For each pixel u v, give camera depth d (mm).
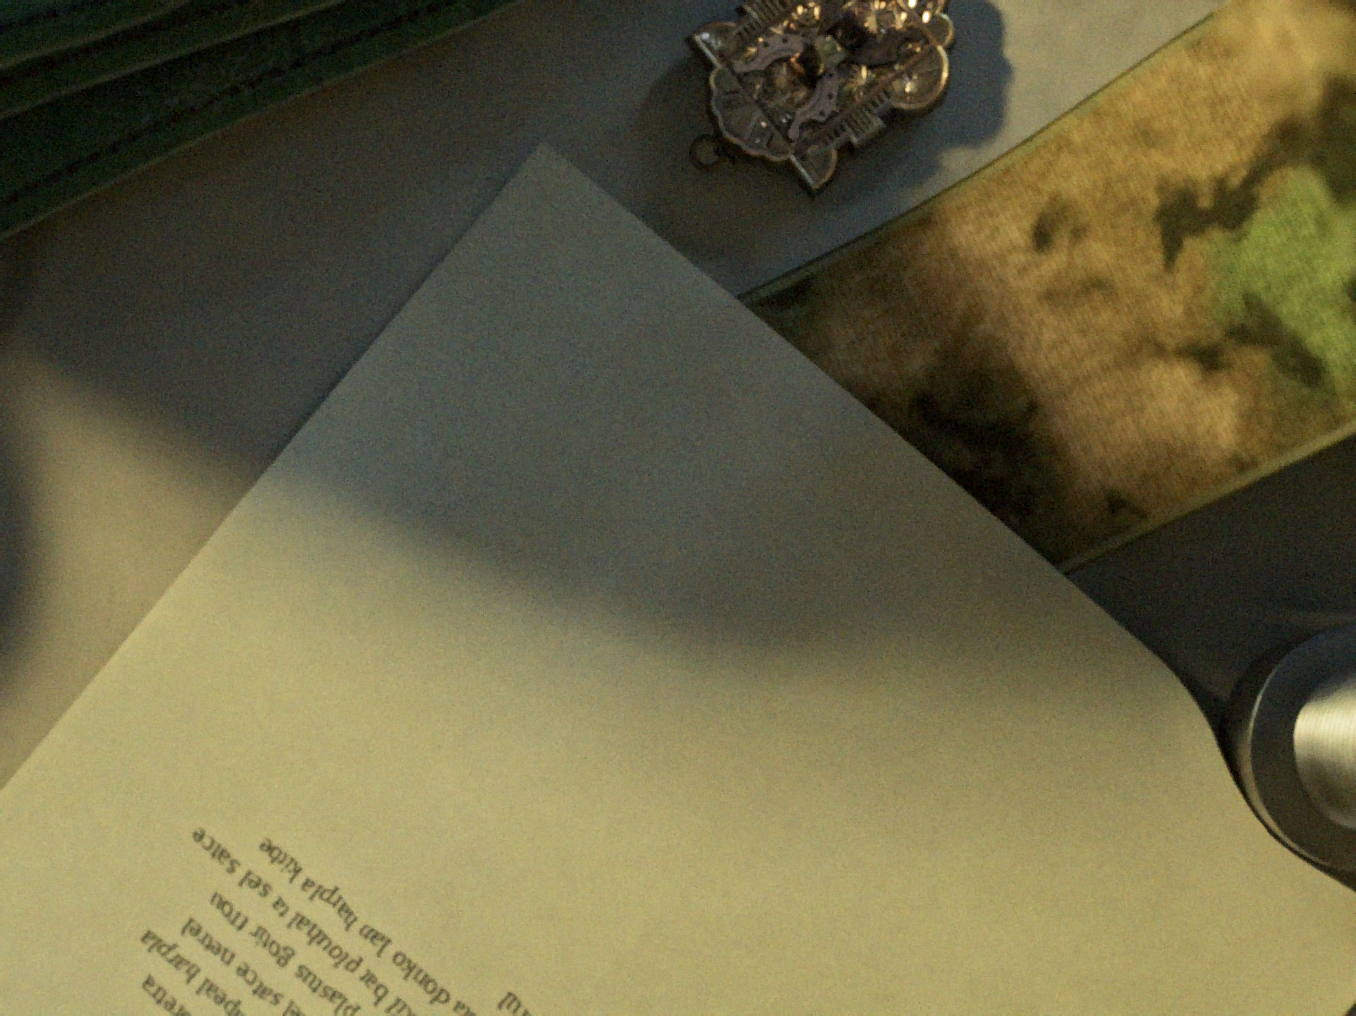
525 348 366
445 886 360
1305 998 359
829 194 368
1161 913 361
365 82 369
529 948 360
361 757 361
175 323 366
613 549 364
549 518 364
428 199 368
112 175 357
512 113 369
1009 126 369
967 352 362
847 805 362
